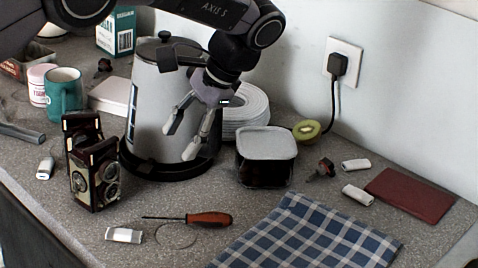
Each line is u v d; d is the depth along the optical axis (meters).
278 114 1.332
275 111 1.343
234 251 0.921
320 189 1.096
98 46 1.567
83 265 0.956
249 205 1.038
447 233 1.006
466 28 0.996
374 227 1.009
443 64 1.050
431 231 1.008
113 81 1.339
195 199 1.040
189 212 1.008
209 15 0.638
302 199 1.026
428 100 1.095
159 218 0.965
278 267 0.899
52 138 1.170
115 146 0.957
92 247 0.908
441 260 0.937
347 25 1.172
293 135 1.216
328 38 1.202
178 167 1.079
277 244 0.943
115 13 1.463
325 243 0.954
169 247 0.927
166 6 0.589
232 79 0.757
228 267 0.888
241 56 0.726
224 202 1.040
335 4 1.176
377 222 1.022
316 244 0.952
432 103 1.091
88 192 0.958
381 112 1.179
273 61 1.340
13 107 1.264
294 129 1.225
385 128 1.184
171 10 0.599
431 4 1.032
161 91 1.016
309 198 1.033
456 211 1.064
